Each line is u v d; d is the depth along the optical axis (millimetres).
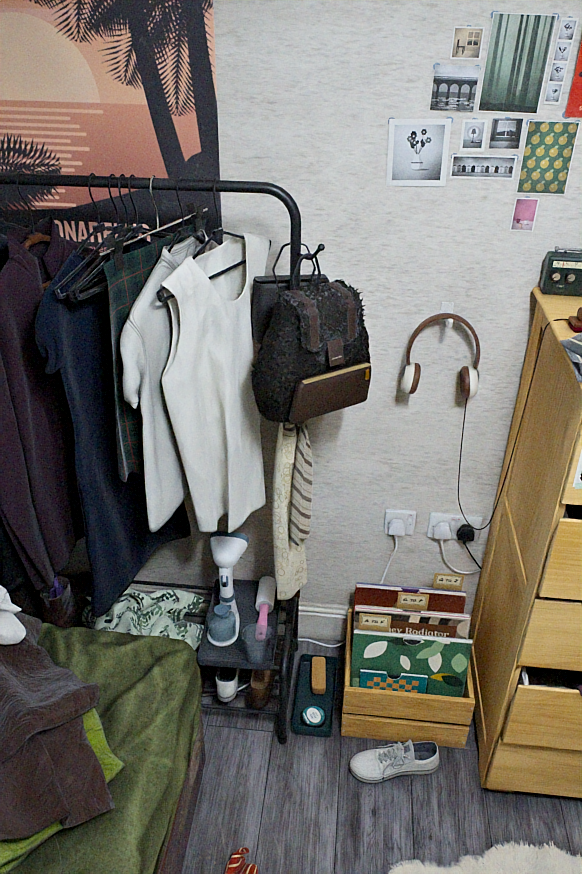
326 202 1603
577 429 1299
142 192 1629
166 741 1427
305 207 1614
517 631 1630
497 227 1591
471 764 1966
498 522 1908
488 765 1851
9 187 1658
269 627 2015
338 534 2114
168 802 1411
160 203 1638
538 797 1888
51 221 1515
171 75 1490
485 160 1516
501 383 1794
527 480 1654
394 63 1441
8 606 1512
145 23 1446
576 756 1743
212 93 1498
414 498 2013
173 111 1527
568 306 1533
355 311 1407
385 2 1387
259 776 1932
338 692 2161
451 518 2025
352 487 2017
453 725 1972
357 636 1934
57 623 1919
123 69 1495
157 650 1610
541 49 1398
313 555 2169
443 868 1695
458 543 2082
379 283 1690
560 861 1705
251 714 2094
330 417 1902
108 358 1569
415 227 1611
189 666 1597
